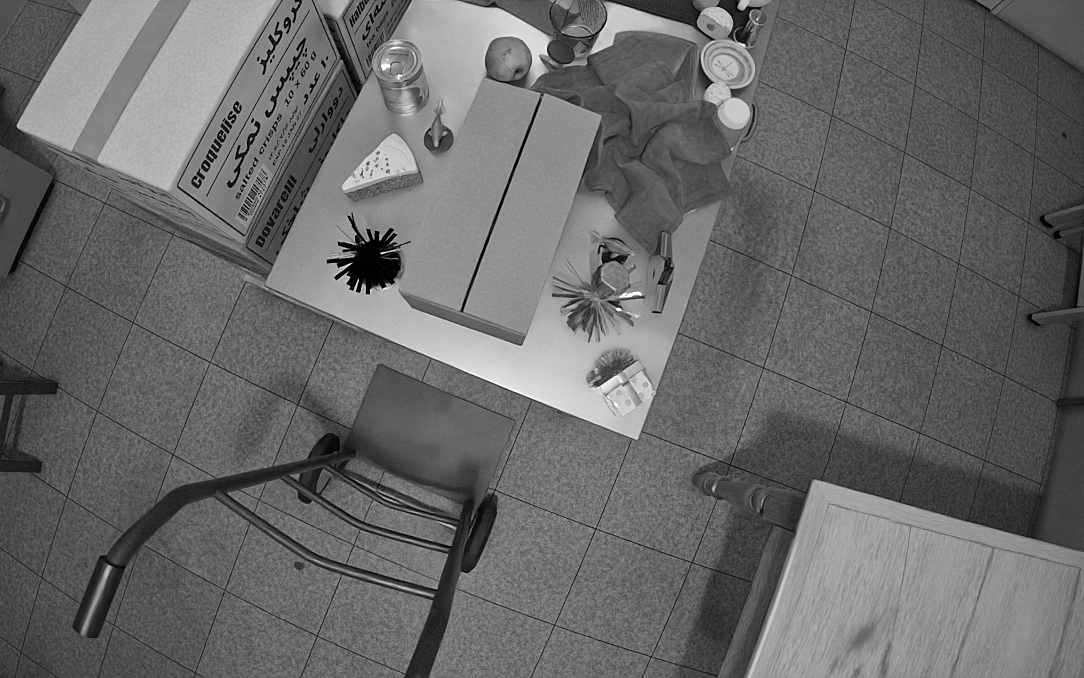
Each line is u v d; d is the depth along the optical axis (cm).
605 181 93.3
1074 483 158.3
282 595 161.1
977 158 191.9
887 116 193.1
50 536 160.6
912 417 174.6
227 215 85.3
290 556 163.3
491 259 78.5
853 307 180.4
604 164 95.1
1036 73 200.8
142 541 60.8
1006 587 91.8
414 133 96.1
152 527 62.8
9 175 153.7
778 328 178.6
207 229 94.6
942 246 185.2
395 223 93.4
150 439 167.7
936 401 175.7
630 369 83.6
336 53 98.1
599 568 165.1
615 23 100.8
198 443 168.1
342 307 90.9
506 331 79.7
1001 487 170.8
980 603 91.3
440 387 173.2
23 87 187.7
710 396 174.5
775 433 173.0
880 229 185.4
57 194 180.6
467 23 100.0
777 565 101.6
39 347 171.3
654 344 91.1
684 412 173.6
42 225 178.5
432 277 78.6
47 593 157.1
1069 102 199.2
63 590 157.7
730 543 167.0
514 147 81.7
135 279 176.2
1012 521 168.7
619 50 95.3
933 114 194.3
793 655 89.8
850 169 188.8
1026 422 174.9
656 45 94.7
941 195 188.5
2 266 163.1
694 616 162.9
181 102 71.0
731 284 180.6
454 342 90.5
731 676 99.8
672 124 88.3
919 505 169.6
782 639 90.3
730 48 99.1
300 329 175.0
